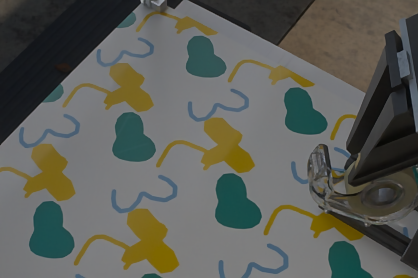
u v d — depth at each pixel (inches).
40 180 32.66
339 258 30.10
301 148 33.30
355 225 30.61
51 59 80.70
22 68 80.12
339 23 82.98
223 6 84.89
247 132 33.88
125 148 33.54
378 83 16.43
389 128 16.11
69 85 35.77
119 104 35.00
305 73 35.96
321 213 31.35
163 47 37.01
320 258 30.13
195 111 34.65
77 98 35.29
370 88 17.11
